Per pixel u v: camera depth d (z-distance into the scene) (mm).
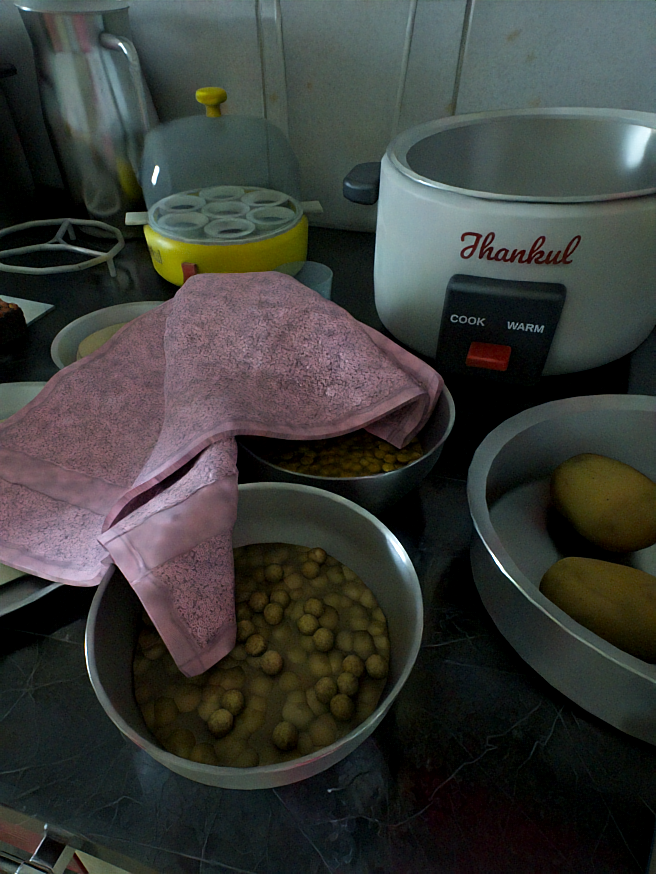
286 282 414
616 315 406
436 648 290
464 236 384
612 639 262
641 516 306
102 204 663
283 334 380
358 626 270
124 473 369
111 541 256
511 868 228
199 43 649
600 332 412
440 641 293
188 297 404
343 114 640
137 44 672
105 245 678
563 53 555
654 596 264
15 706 276
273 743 233
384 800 243
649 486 312
